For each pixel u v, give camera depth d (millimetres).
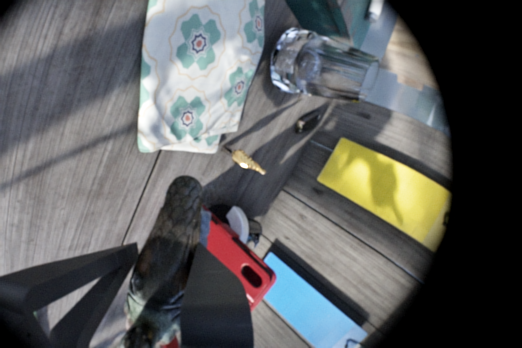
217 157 308
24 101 142
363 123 419
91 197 215
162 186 269
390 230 367
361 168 392
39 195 180
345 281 407
